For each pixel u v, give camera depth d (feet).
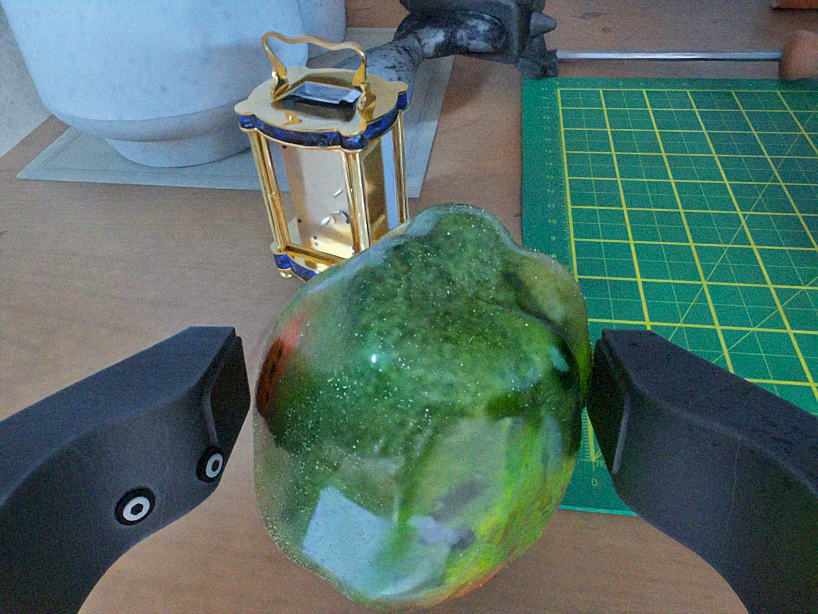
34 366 0.792
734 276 0.834
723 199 0.961
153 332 0.826
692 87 1.237
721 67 1.316
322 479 0.308
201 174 1.105
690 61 1.345
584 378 0.336
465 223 0.306
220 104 0.986
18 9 0.901
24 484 0.242
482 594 0.561
